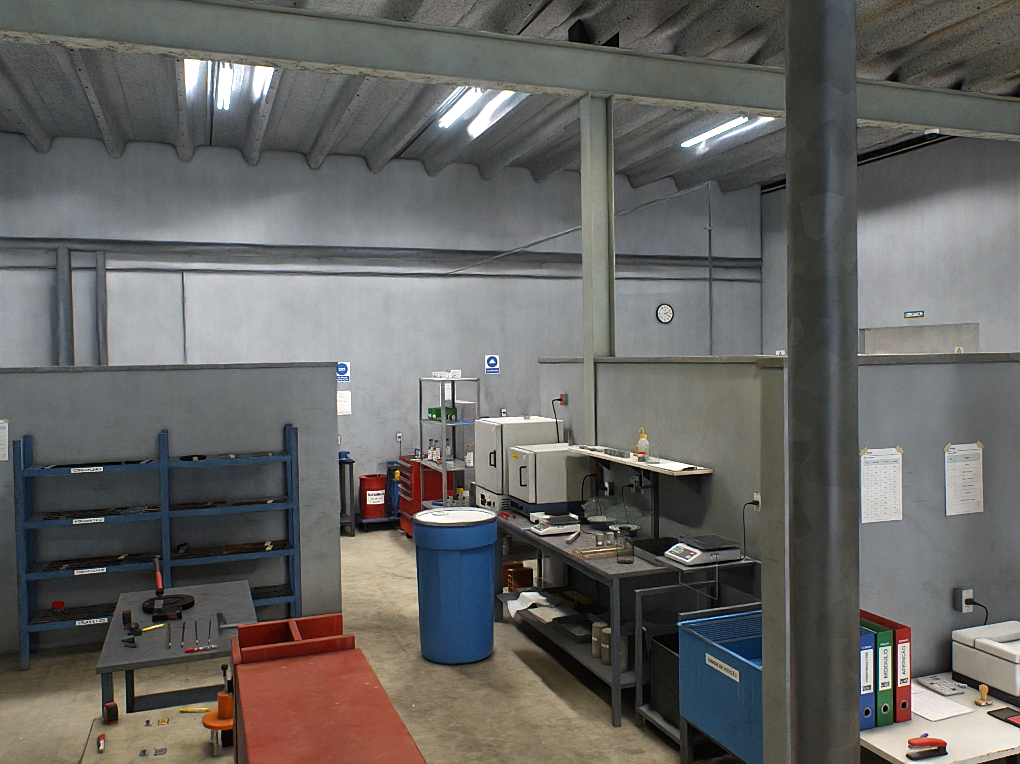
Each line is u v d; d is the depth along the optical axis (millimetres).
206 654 3808
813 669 274
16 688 5510
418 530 5830
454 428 9333
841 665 272
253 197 10210
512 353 11416
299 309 10425
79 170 9549
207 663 5906
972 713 3157
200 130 9390
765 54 6811
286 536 6865
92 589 6375
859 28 6726
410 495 9420
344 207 10593
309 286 10462
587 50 6505
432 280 11008
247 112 8695
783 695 3317
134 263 9766
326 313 10541
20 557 5803
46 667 5882
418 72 5960
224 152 10085
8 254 9321
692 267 12372
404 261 10873
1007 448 3687
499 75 6260
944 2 6040
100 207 9631
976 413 3620
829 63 267
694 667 4098
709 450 5073
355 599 7414
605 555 5133
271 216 10288
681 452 5369
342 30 5853
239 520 6735
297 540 6451
